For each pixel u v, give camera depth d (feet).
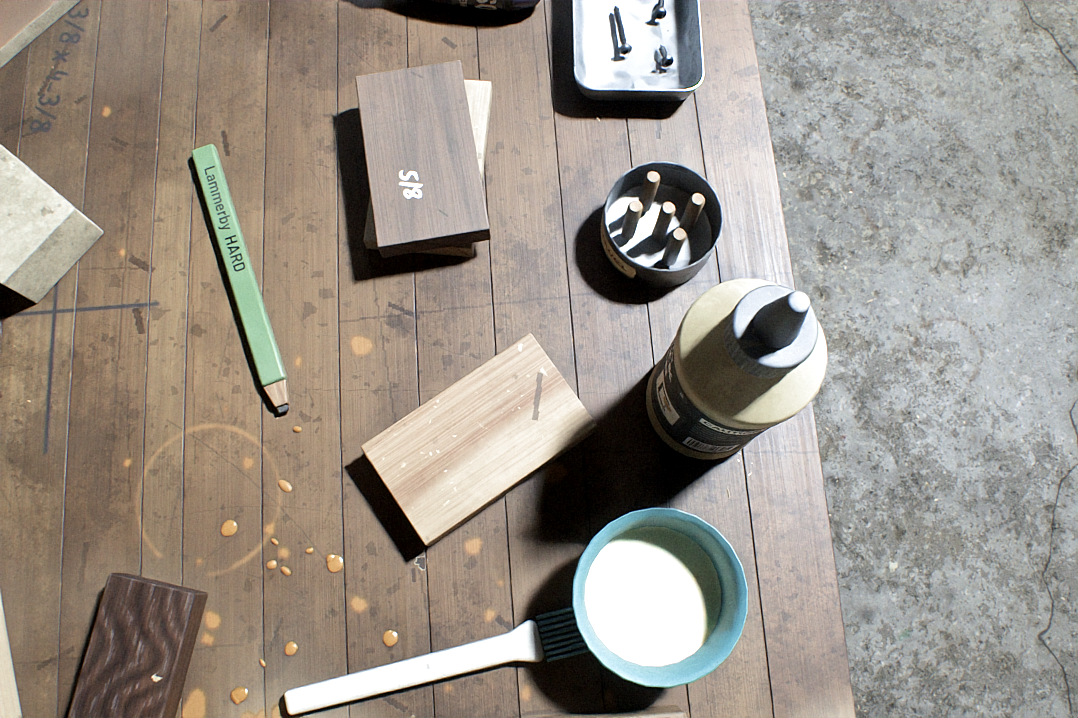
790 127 4.872
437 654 1.374
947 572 4.280
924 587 4.260
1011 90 4.974
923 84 4.966
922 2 5.109
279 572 1.425
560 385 1.449
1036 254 4.718
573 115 1.644
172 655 1.329
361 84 1.546
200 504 1.449
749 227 1.595
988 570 4.286
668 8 1.704
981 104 4.945
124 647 1.330
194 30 1.675
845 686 1.400
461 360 1.521
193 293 1.541
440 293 1.551
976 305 4.635
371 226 1.535
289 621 1.406
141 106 1.631
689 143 1.635
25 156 1.601
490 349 1.527
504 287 1.556
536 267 1.567
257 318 1.506
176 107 1.632
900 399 4.495
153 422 1.482
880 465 4.407
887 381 4.518
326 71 1.657
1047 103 4.960
